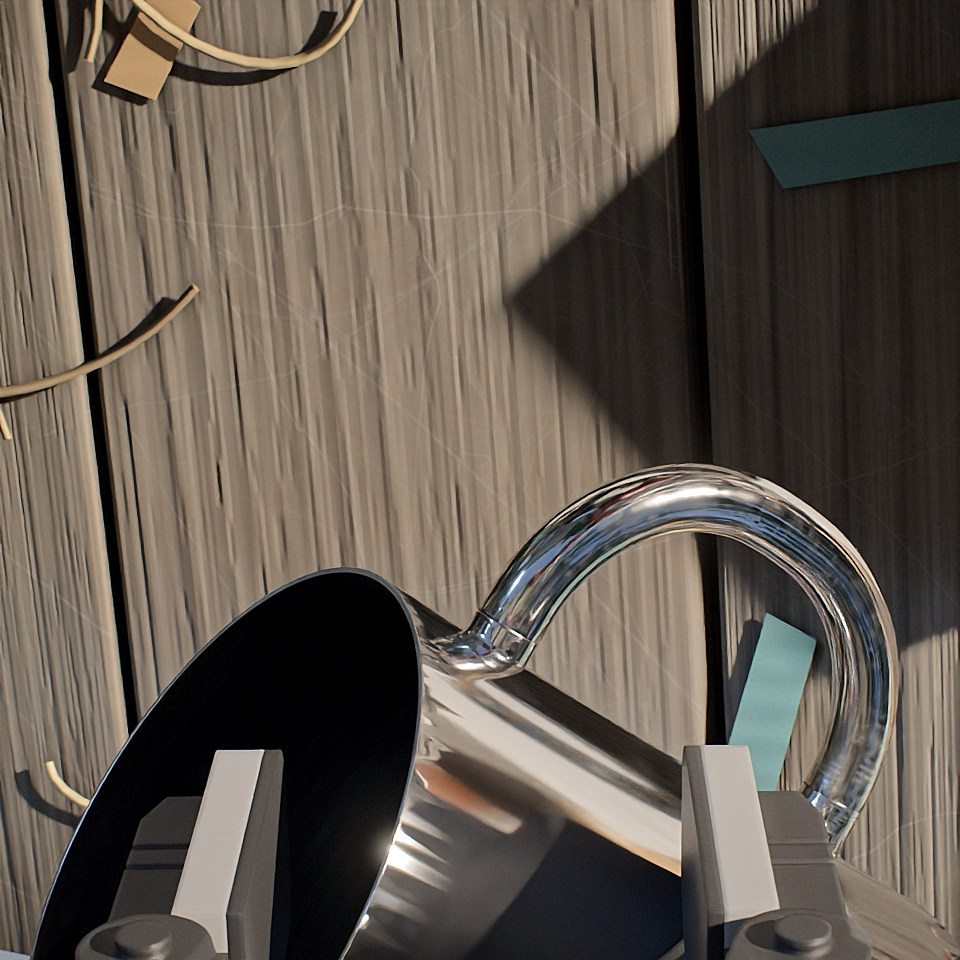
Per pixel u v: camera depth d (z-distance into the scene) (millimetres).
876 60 402
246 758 247
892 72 401
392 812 309
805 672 435
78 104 462
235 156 452
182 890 222
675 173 421
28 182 471
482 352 444
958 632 423
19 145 469
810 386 422
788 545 277
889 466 420
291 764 301
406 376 451
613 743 266
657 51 415
